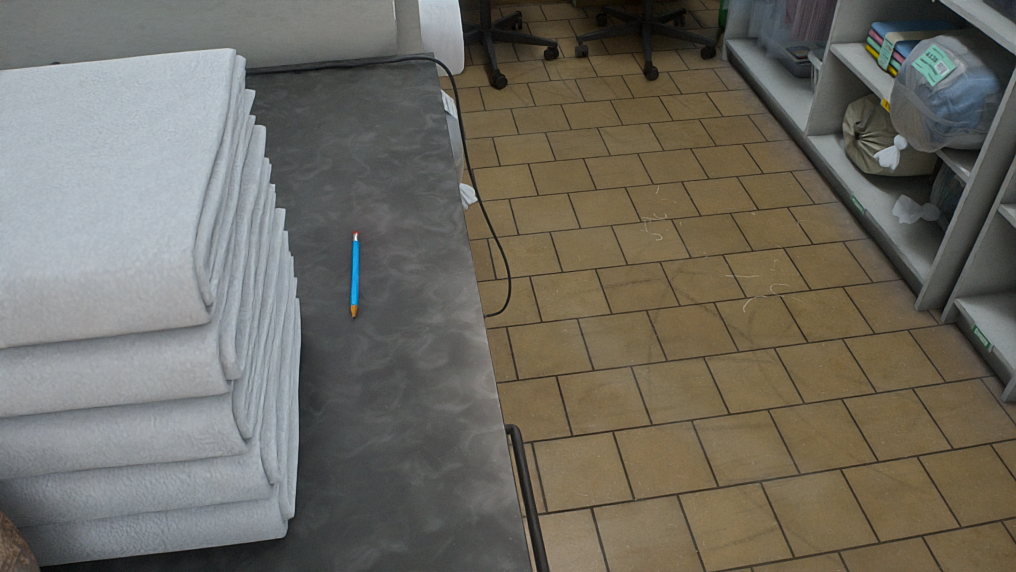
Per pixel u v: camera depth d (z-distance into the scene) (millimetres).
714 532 1747
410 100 1032
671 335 2207
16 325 387
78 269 381
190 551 552
